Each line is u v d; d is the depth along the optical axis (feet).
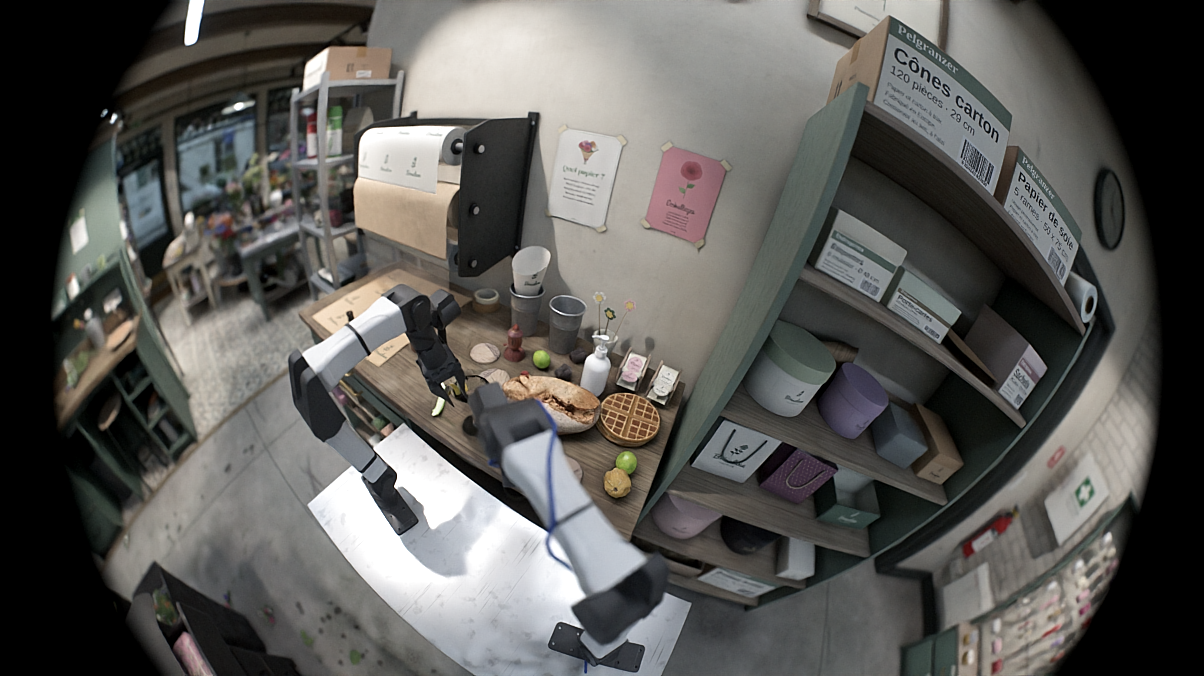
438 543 1.888
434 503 2.133
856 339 2.518
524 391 2.565
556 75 2.449
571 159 2.897
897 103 0.799
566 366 3.173
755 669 2.894
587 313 3.805
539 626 1.599
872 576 4.161
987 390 1.070
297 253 6.860
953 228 1.567
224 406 3.656
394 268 4.257
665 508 3.294
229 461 2.970
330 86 1.972
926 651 1.840
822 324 2.614
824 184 1.145
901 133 0.828
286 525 2.899
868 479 2.664
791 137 2.050
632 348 3.811
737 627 3.548
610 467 2.526
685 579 3.914
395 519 1.883
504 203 3.062
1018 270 0.956
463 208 2.547
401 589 1.504
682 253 3.009
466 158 2.266
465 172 2.344
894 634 2.866
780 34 1.548
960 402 1.827
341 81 2.061
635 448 2.735
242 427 3.631
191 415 2.887
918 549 3.447
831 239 1.361
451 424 2.477
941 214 1.551
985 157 0.634
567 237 3.392
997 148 0.549
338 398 3.686
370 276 3.948
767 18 1.498
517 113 2.802
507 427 1.126
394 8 2.206
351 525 1.712
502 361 3.235
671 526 3.282
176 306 4.477
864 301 1.317
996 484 2.237
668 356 3.672
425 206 2.581
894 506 2.234
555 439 1.152
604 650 1.118
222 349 4.616
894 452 1.955
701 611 3.783
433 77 2.796
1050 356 0.741
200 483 2.202
